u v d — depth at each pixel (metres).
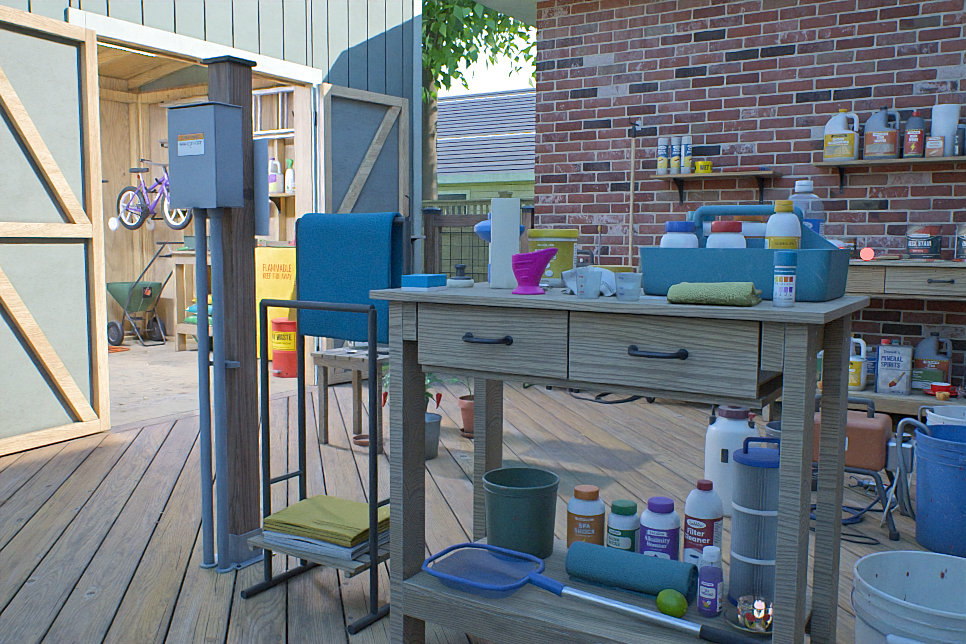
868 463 2.866
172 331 8.087
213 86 2.439
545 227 5.951
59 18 4.027
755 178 5.018
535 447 4.011
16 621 2.161
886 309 4.839
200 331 2.455
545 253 1.767
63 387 4.014
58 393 4.028
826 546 1.770
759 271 1.644
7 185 3.744
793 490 1.453
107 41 4.292
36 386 3.921
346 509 2.348
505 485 2.195
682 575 1.794
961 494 2.610
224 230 2.462
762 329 1.460
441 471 3.589
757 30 5.089
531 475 2.196
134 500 3.159
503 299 1.695
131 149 7.998
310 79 5.426
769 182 5.121
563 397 5.294
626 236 5.635
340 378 5.684
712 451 3.025
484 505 2.220
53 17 4.002
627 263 5.648
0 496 3.199
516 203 1.961
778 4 5.014
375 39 5.966
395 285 2.264
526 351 1.711
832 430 1.745
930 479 2.681
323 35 5.528
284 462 3.710
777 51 5.036
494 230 1.967
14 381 3.819
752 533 1.778
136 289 7.590
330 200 5.514
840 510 1.810
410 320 1.860
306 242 2.343
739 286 1.481
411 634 1.972
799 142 5.012
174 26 4.581
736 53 5.164
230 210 2.442
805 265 1.597
